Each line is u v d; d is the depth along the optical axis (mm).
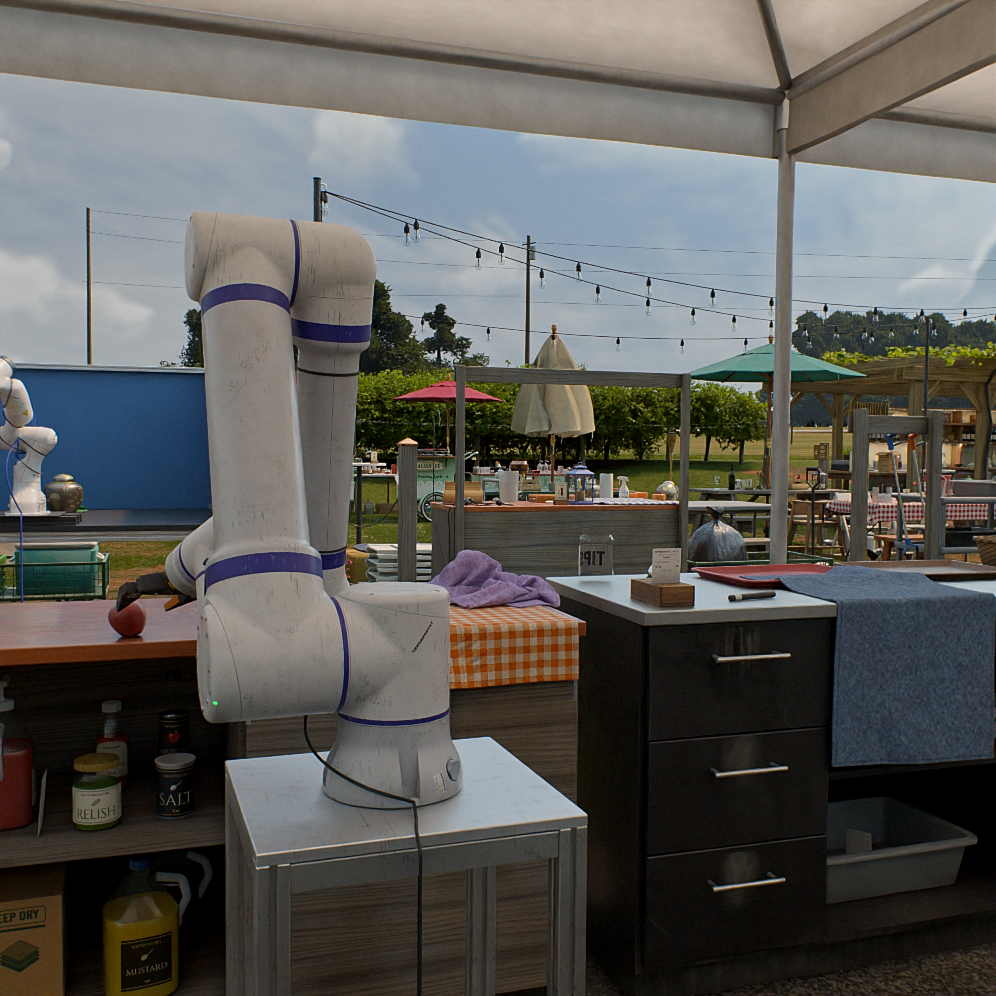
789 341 3010
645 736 2253
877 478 16659
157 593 1855
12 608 2293
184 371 5856
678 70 2914
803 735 2353
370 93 2676
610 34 2742
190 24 2468
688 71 2923
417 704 1419
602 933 2435
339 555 1749
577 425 11643
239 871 1587
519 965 2196
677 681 2247
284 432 1467
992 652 2487
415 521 6001
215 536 1434
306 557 1413
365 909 2085
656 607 2265
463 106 2757
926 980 2453
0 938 2017
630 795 2286
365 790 1398
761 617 2293
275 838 1288
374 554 8225
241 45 2569
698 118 2964
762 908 2341
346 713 1429
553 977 1404
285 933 1253
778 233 3005
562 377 6192
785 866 2355
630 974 2352
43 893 2056
